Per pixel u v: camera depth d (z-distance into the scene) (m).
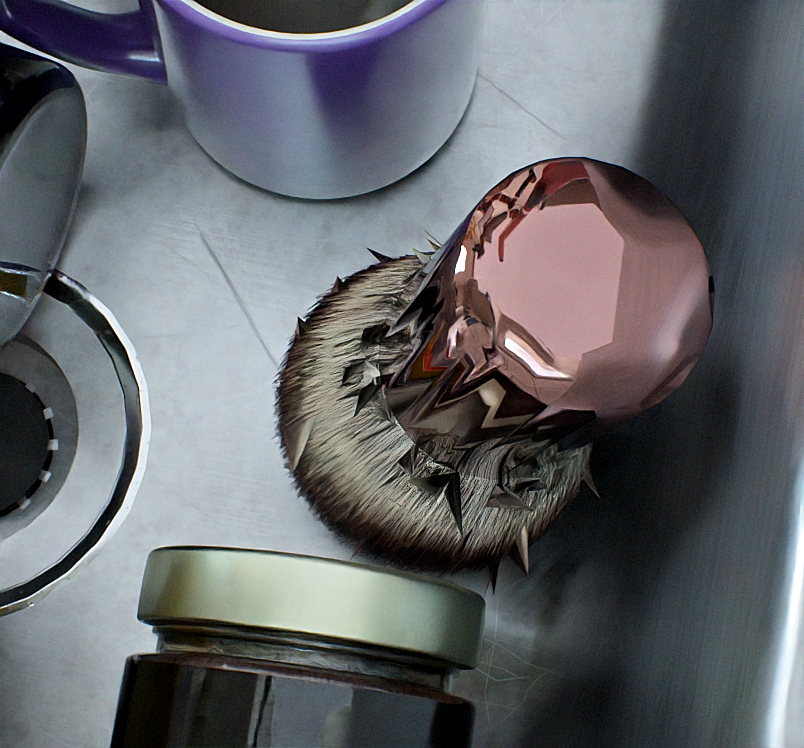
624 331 0.290
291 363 0.372
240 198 0.421
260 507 0.403
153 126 0.425
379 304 0.346
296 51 0.328
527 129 0.425
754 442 0.273
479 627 0.349
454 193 0.421
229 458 0.406
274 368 0.411
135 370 0.411
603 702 0.363
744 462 0.278
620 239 0.295
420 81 0.362
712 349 0.330
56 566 0.402
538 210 0.292
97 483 0.407
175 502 0.403
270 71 0.339
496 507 0.344
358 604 0.324
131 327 0.413
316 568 0.325
